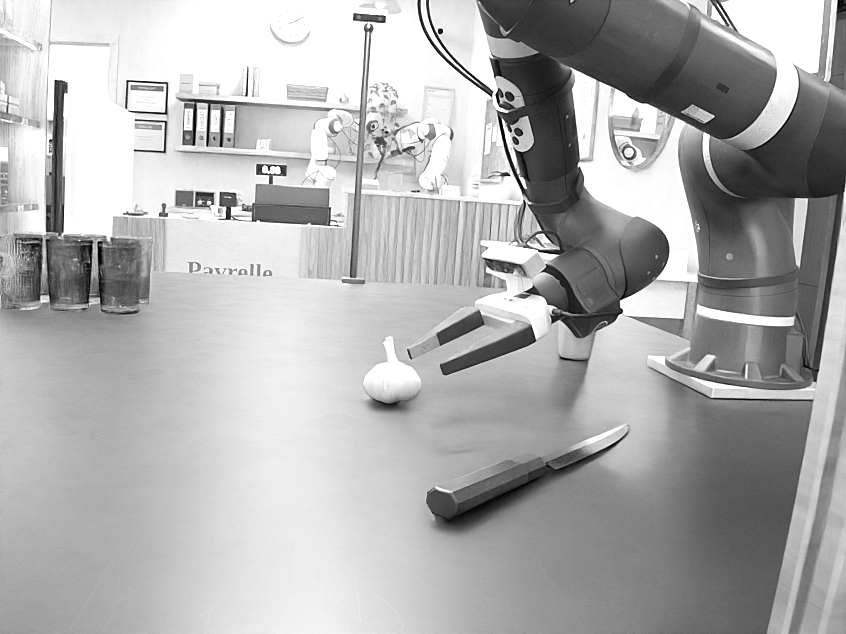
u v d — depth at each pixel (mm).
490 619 410
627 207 2965
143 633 369
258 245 3813
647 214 2791
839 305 165
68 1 5236
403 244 3929
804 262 3698
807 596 175
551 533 527
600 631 403
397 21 5643
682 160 988
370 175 5828
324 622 395
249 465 618
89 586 408
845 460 160
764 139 743
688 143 954
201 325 1221
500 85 898
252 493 561
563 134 931
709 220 1005
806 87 724
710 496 615
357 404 825
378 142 5421
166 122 5507
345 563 464
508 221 3976
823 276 3581
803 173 781
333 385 899
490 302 915
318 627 390
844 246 164
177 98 5305
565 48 682
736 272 991
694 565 487
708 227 1010
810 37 889
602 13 654
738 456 725
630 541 521
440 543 501
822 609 163
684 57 679
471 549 495
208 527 498
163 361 956
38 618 370
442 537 511
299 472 612
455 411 825
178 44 5423
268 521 515
